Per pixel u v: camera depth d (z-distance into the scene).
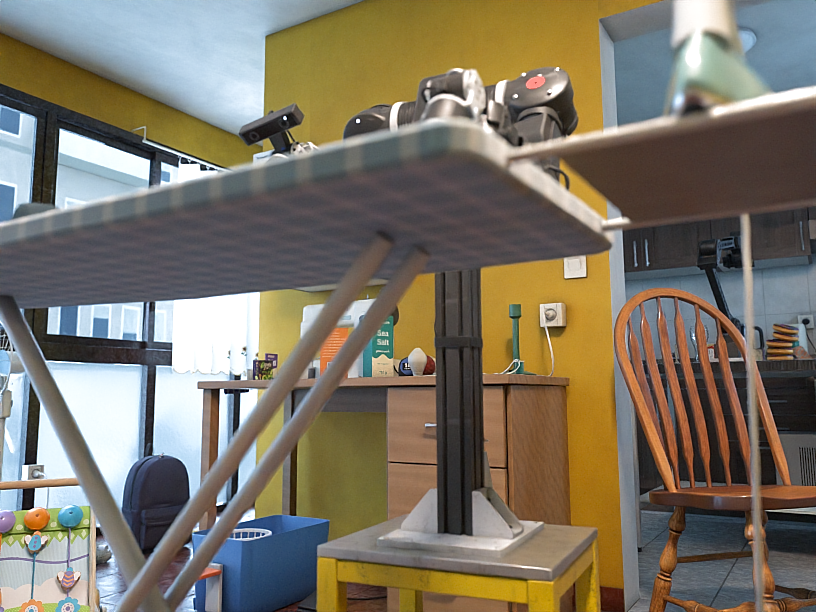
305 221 0.605
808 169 0.518
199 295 1.037
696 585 2.567
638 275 4.686
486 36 2.749
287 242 0.687
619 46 3.517
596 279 2.415
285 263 0.794
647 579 2.656
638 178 0.537
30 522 1.978
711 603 2.350
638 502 3.146
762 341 4.256
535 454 2.082
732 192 0.576
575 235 0.665
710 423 3.982
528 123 1.072
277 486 3.046
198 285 0.945
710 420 3.984
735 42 0.593
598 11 2.519
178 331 4.007
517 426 1.980
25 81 3.434
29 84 3.451
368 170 0.479
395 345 2.811
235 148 4.653
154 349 4.007
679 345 2.278
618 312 2.453
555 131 1.068
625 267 4.579
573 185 2.495
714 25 0.467
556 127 1.076
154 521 3.145
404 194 0.527
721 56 0.454
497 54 2.715
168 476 3.252
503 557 0.979
